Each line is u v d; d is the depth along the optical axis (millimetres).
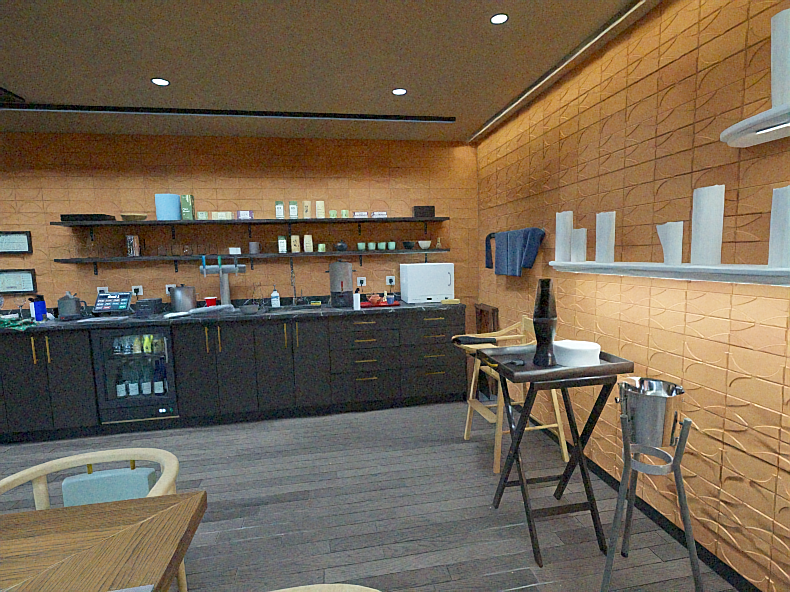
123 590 734
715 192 1468
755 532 1515
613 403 2250
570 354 1827
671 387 1535
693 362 1742
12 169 3377
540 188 2902
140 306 3354
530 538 1914
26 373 3011
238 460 2731
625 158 2085
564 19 1937
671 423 1432
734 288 1556
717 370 1635
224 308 3225
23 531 914
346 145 3825
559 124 2638
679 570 1701
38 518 959
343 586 842
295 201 3586
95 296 3581
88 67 2281
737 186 1527
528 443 2855
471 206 4096
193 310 3195
